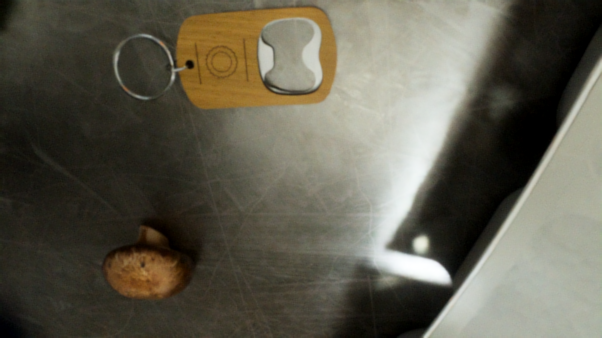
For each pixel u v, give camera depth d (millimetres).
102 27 147
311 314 211
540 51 136
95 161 177
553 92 143
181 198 182
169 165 174
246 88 148
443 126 155
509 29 134
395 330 213
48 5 143
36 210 197
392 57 144
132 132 168
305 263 194
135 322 232
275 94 149
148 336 238
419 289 196
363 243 185
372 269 192
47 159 180
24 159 181
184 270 175
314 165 168
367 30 140
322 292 202
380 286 197
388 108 153
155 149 171
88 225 197
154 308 223
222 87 148
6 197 195
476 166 161
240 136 165
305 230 184
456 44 139
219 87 148
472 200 169
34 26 148
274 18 135
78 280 220
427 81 147
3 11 146
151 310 224
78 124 169
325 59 142
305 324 216
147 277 164
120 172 179
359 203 175
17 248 214
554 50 135
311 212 179
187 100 159
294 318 214
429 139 158
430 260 187
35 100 165
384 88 150
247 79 146
